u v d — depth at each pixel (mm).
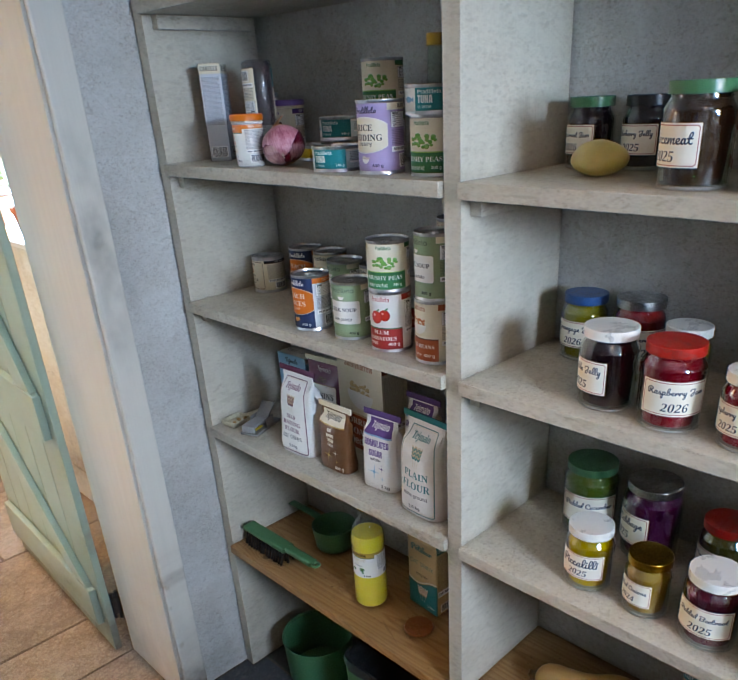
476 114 962
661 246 1088
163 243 1571
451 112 948
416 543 1570
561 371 1120
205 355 1684
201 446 1796
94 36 1354
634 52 1016
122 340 1546
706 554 1086
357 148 1172
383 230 1492
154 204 1530
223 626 2026
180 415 1726
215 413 1751
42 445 1981
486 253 1063
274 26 1508
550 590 1126
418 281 1129
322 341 1310
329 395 1665
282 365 1561
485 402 1074
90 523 2860
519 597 1467
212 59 1493
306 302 1347
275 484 1962
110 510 1876
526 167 1075
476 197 956
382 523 1864
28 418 1903
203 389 1722
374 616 1620
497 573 1190
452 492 1214
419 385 1576
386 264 1171
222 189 1594
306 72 1489
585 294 1125
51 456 1949
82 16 1328
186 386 1717
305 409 1524
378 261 1172
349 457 1480
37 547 2412
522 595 1474
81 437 1836
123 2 1372
